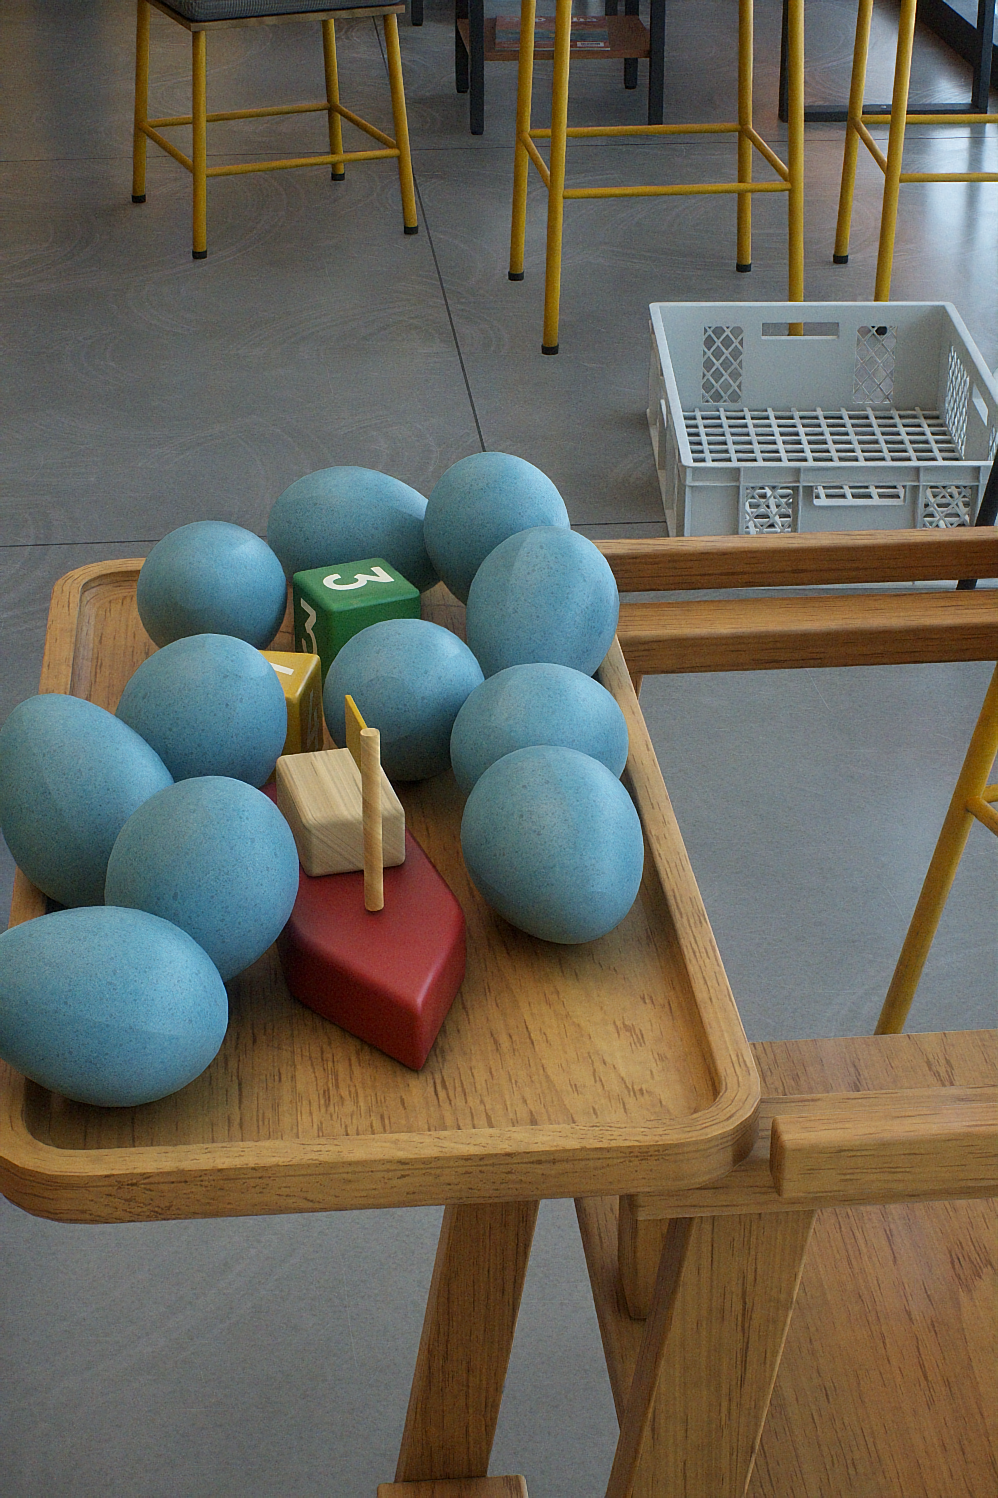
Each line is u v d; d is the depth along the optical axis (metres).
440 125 5.020
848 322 3.565
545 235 4.372
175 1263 1.988
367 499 1.111
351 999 0.839
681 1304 0.838
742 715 2.803
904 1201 0.821
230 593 1.036
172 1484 1.778
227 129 4.997
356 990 0.835
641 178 4.685
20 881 0.916
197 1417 1.837
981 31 5.008
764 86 5.301
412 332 3.927
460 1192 0.783
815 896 2.469
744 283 4.140
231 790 0.833
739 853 2.541
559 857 0.863
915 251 4.294
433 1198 0.783
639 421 3.591
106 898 0.845
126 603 1.147
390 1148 0.778
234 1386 1.866
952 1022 2.280
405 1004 0.820
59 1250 2.002
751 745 2.741
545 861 0.864
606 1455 1.803
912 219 4.459
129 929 0.791
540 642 1.028
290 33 5.737
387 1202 0.782
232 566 1.038
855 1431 1.012
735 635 1.153
